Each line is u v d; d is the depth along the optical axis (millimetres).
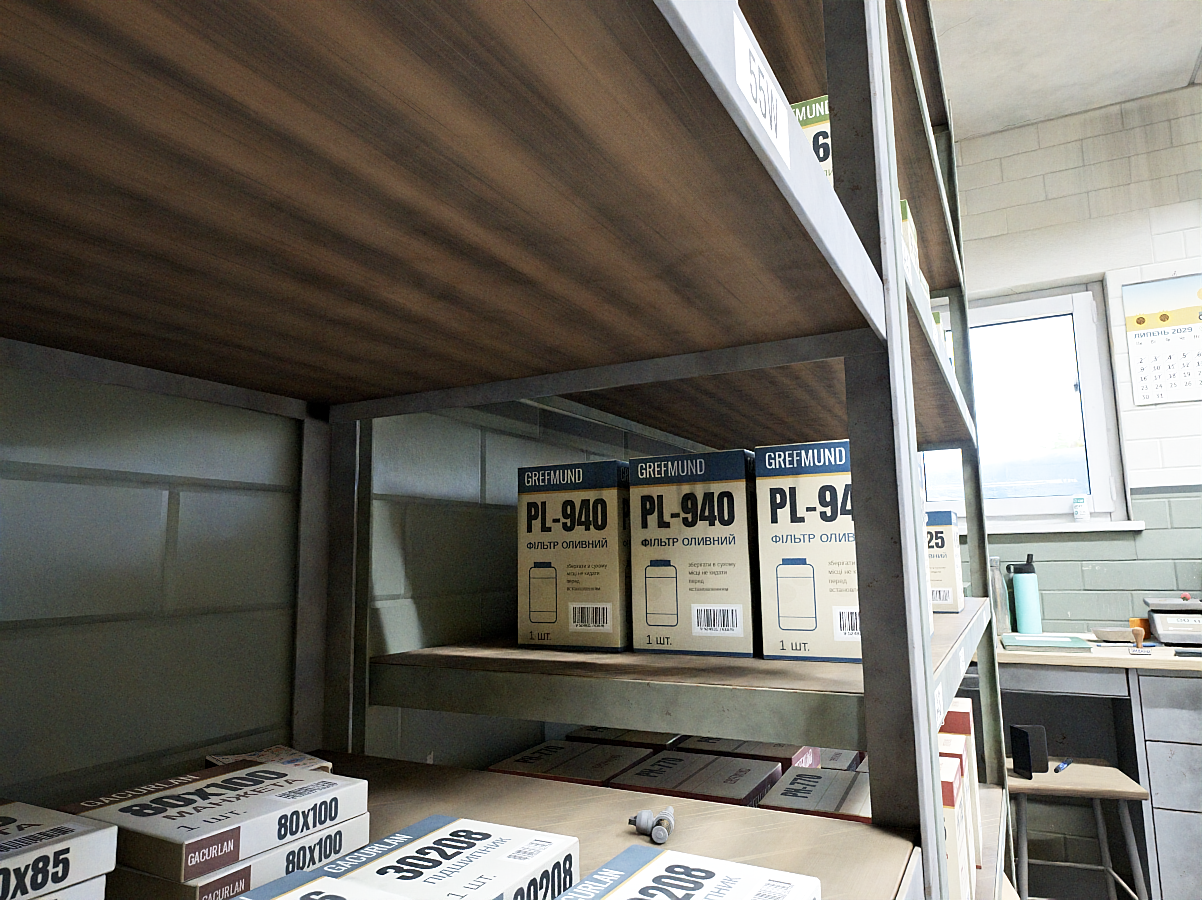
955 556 1145
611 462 765
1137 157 2721
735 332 500
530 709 611
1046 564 2712
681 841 439
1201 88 2656
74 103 241
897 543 477
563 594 773
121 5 199
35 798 495
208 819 380
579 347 529
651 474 744
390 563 789
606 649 745
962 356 1599
